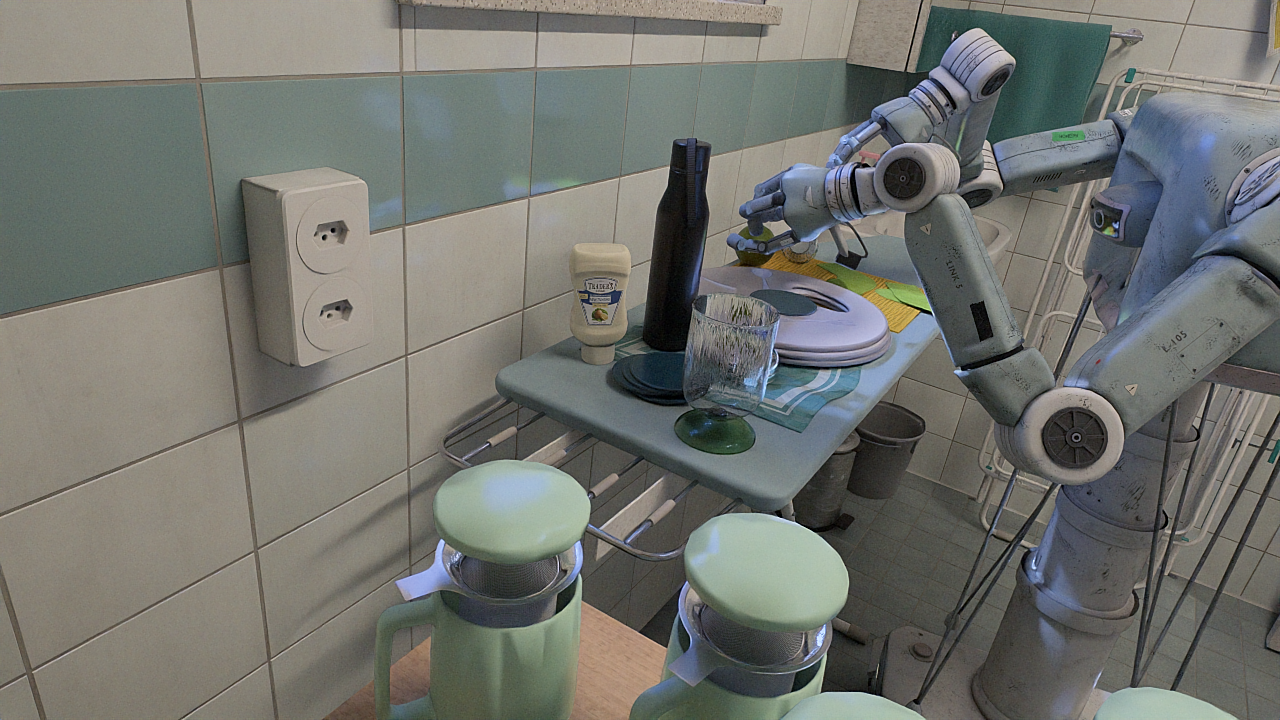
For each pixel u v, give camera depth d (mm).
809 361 1038
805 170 858
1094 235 1220
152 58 577
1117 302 1069
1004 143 1267
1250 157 826
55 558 634
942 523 2303
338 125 725
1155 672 1851
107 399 628
